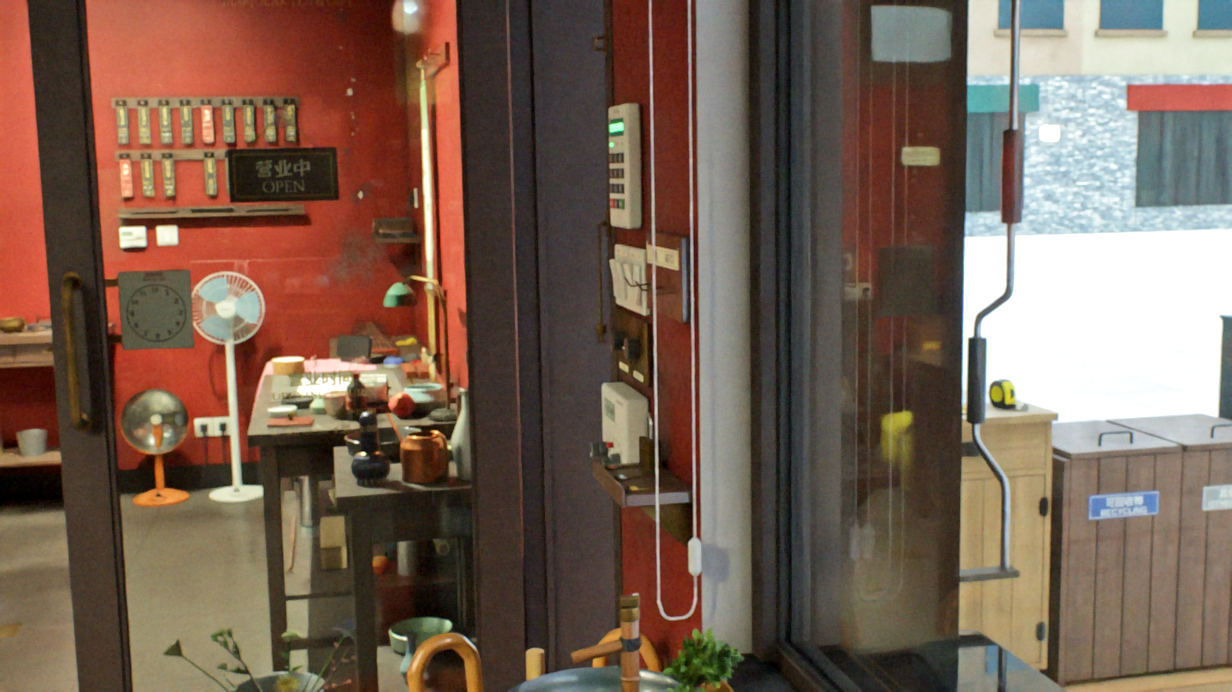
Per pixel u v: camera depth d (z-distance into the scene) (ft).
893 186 5.045
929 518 5.251
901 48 4.984
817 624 5.203
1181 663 12.444
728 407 4.999
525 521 9.820
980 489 11.737
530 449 9.760
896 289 5.100
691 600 5.239
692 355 4.892
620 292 6.043
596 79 9.527
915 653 5.192
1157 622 12.332
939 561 5.284
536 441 9.762
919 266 5.109
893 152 5.028
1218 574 12.411
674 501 5.099
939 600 5.305
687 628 5.319
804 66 4.775
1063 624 12.119
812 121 4.944
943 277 5.136
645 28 5.543
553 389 9.741
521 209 9.527
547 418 9.718
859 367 5.107
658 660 5.557
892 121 5.012
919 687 4.853
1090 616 12.169
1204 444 12.182
